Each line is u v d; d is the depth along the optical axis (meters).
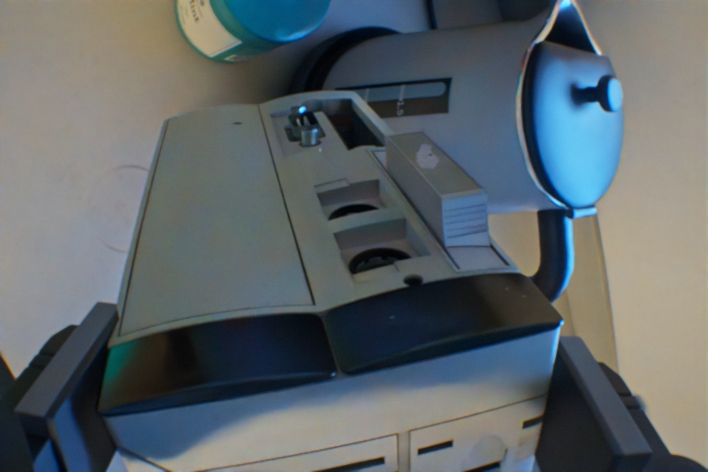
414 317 0.089
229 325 0.090
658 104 0.532
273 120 0.195
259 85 0.444
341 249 0.118
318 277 0.104
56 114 0.352
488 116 0.328
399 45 0.405
